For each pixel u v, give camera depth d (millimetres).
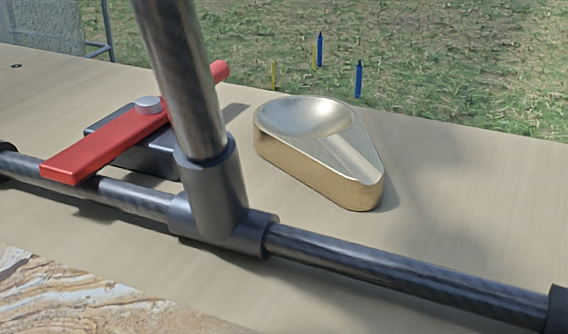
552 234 308
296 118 406
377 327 251
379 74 1897
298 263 288
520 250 297
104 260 290
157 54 215
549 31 2297
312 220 320
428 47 2118
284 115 405
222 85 488
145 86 486
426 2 2682
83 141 332
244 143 398
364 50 2066
